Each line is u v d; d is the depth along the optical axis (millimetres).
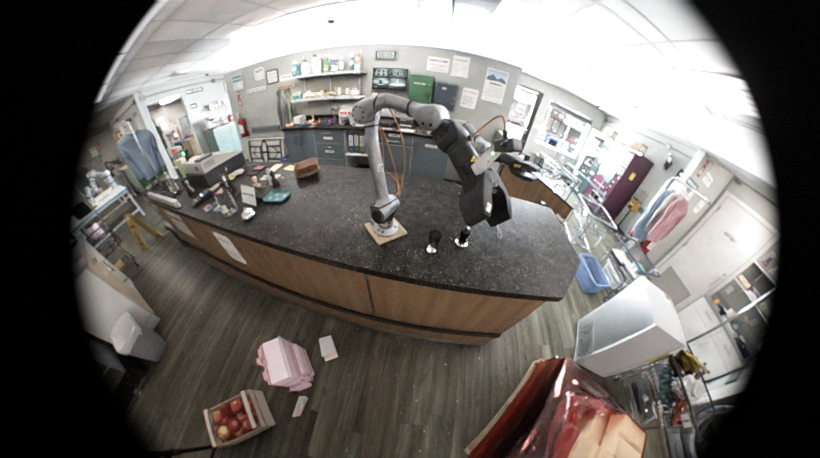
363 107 430
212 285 1137
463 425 839
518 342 1313
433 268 661
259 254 784
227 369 738
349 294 877
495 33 1588
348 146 2384
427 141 2143
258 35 1112
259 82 1898
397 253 688
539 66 2303
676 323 558
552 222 1024
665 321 578
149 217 1376
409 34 1879
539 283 665
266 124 2466
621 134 2949
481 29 1272
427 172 2443
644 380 761
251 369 816
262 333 1031
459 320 922
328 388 903
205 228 738
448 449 716
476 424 844
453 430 813
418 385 1028
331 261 623
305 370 823
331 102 2246
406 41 2266
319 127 2061
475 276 658
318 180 997
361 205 867
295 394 809
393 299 832
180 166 774
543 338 1339
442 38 1887
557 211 1435
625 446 287
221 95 2572
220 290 1138
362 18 1276
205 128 2517
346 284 803
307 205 817
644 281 833
